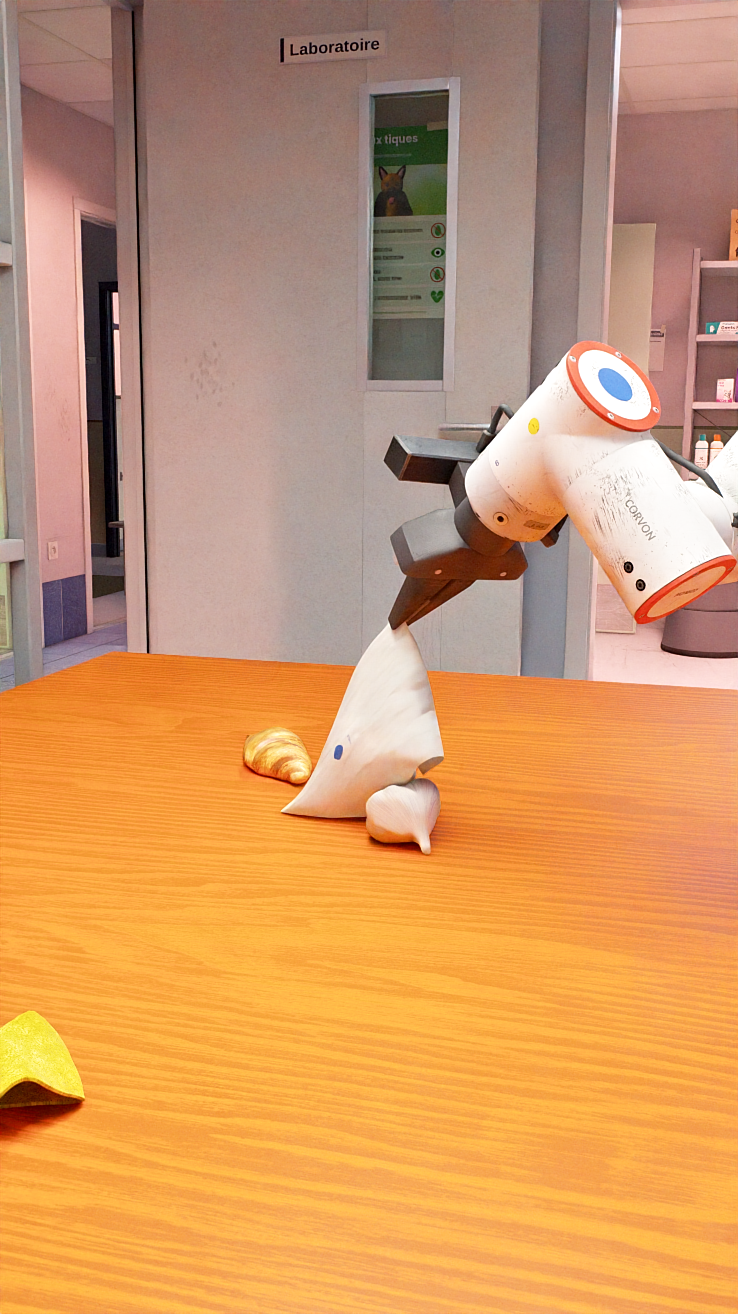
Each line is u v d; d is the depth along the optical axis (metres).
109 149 6.245
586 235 3.017
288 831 1.097
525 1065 0.700
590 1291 0.517
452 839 1.081
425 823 1.045
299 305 2.988
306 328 2.993
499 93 2.778
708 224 6.286
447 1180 0.592
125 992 0.784
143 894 0.947
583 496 0.866
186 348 3.086
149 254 3.070
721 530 0.873
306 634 3.130
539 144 3.021
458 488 1.005
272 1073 0.688
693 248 6.325
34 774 1.265
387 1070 0.693
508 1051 0.715
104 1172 0.595
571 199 3.023
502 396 2.893
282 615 3.139
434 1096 0.666
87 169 6.054
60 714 1.526
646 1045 0.724
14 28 1.751
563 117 2.995
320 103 2.890
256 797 1.196
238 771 1.285
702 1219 0.565
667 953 0.851
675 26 4.909
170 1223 0.558
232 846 1.056
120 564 9.438
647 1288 0.519
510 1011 0.764
